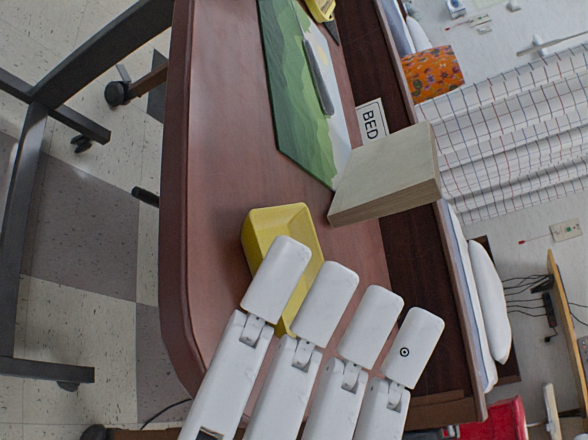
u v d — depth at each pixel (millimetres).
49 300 853
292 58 456
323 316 150
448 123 1875
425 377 548
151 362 1062
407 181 384
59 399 799
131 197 1168
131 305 1062
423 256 600
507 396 2381
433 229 605
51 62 1007
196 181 248
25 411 722
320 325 150
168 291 218
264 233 290
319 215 402
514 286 2560
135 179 1200
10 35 896
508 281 2588
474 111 1822
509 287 2561
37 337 801
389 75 721
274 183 338
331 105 496
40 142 832
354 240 473
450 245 606
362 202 395
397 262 617
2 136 837
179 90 268
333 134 506
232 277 253
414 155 429
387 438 146
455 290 556
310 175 411
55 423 771
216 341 223
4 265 695
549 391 1971
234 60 336
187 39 285
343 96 619
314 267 326
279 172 352
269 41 409
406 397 159
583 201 2482
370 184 422
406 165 417
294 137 394
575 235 2444
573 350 2008
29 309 803
